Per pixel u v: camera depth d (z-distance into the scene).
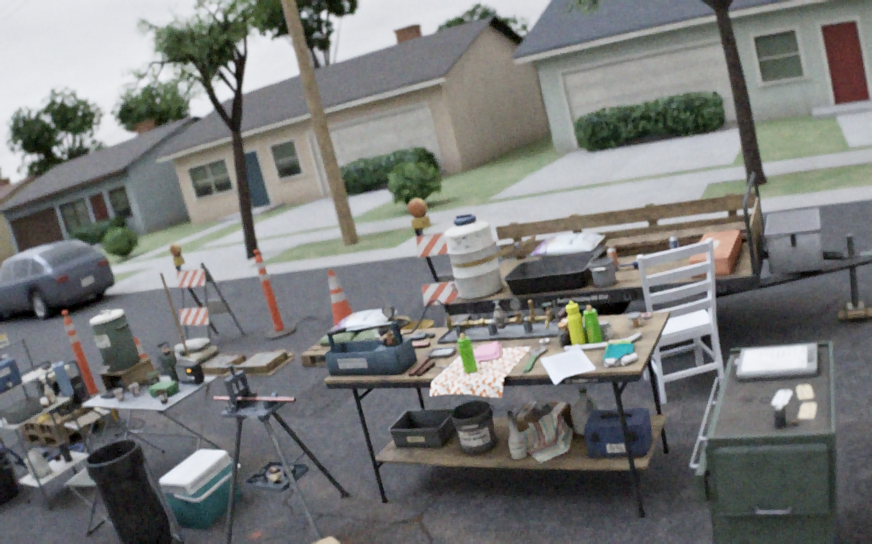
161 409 4.833
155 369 8.499
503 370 3.659
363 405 5.961
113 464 3.958
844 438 3.620
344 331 4.168
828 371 2.628
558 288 5.582
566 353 3.670
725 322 5.709
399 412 5.646
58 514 5.084
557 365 3.549
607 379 3.333
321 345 7.510
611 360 3.369
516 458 3.924
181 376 5.281
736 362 2.878
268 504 4.639
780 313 5.563
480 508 4.025
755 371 2.749
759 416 2.474
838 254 5.096
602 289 5.371
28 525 4.974
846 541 2.837
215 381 7.543
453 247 5.890
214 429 6.189
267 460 5.324
